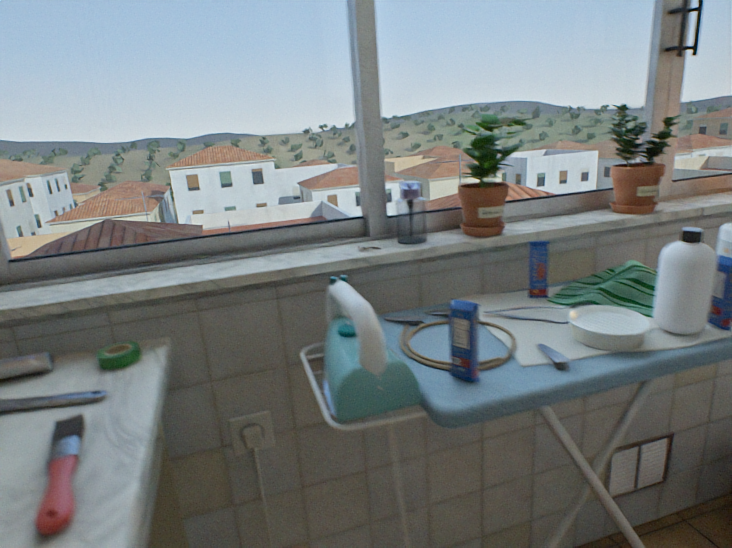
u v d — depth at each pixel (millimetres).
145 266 950
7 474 508
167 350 788
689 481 1456
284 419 1006
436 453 1147
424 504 1177
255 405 979
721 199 1186
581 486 1004
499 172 1005
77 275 919
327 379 676
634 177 1063
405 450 1118
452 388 647
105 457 524
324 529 1110
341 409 598
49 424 595
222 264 928
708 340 719
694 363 695
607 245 1131
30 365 719
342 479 1088
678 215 1104
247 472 1014
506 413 618
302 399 1006
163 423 933
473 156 960
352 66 982
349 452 1074
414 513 1175
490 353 735
